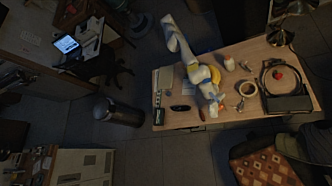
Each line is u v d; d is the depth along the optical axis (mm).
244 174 998
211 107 796
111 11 3448
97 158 1900
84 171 1723
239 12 1448
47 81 2385
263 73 901
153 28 2676
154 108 1145
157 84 1261
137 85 2425
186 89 1116
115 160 2174
